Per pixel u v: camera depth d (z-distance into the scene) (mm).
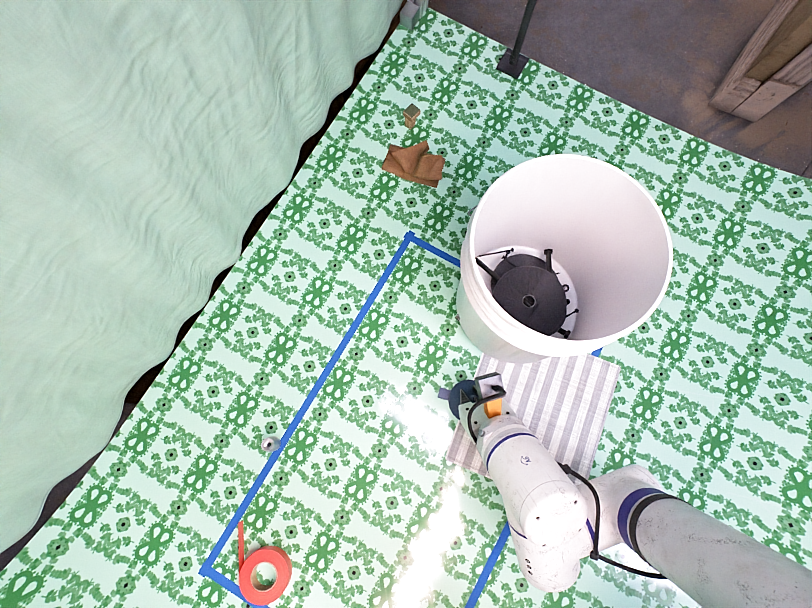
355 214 1127
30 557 969
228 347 1056
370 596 951
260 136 944
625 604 953
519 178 801
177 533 974
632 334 1068
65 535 975
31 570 965
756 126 2093
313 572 959
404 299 1082
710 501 995
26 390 771
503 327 756
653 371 1051
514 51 1163
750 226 1125
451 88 1201
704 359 1057
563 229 978
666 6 2220
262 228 1117
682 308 1082
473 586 956
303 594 951
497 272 1042
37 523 1740
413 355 1055
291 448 1010
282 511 983
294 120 1073
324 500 988
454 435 1016
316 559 964
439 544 972
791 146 2072
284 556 947
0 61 524
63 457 919
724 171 1155
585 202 870
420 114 1185
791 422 1031
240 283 1088
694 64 2159
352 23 1097
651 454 1013
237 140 905
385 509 985
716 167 1157
